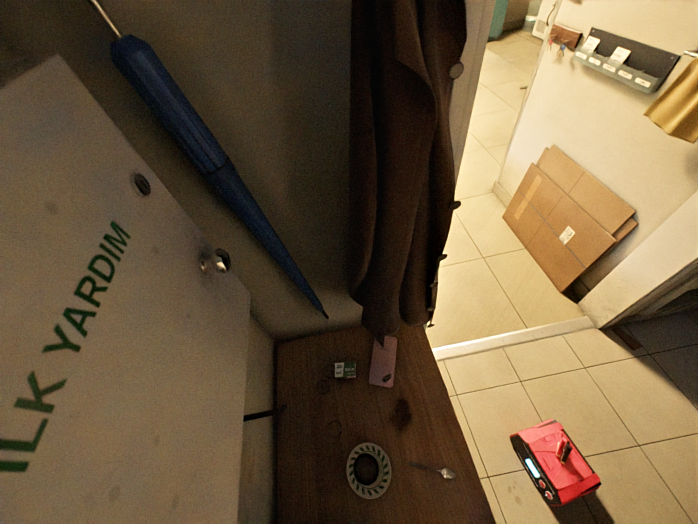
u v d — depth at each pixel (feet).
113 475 0.619
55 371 0.550
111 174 0.802
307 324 3.103
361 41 0.892
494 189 7.414
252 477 2.073
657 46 3.394
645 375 4.487
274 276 2.342
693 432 3.988
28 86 0.621
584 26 4.202
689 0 3.035
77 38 1.042
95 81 1.149
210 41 1.110
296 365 2.957
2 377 0.470
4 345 0.482
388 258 1.491
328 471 2.362
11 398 0.476
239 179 1.424
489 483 3.962
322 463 2.402
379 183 1.220
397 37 0.730
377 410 2.590
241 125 1.373
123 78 1.156
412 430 2.455
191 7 1.027
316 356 2.986
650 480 3.751
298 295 2.624
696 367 4.453
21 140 0.581
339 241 2.138
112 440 0.634
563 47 4.487
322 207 1.854
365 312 2.212
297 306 2.773
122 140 0.876
